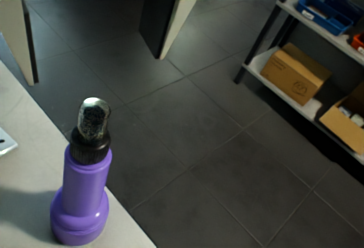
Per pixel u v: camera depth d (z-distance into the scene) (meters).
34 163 0.302
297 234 1.412
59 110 1.478
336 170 1.746
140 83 1.748
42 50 1.697
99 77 1.689
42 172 0.298
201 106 1.769
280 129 1.833
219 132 1.679
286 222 1.436
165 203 1.327
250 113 1.848
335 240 1.449
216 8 2.558
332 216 1.533
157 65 1.889
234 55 2.193
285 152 1.723
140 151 1.459
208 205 1.379
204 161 1.527
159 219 1.274
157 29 0.132
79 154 0.191
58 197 0.249
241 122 1.777
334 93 1.958
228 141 1.656
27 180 0.289
